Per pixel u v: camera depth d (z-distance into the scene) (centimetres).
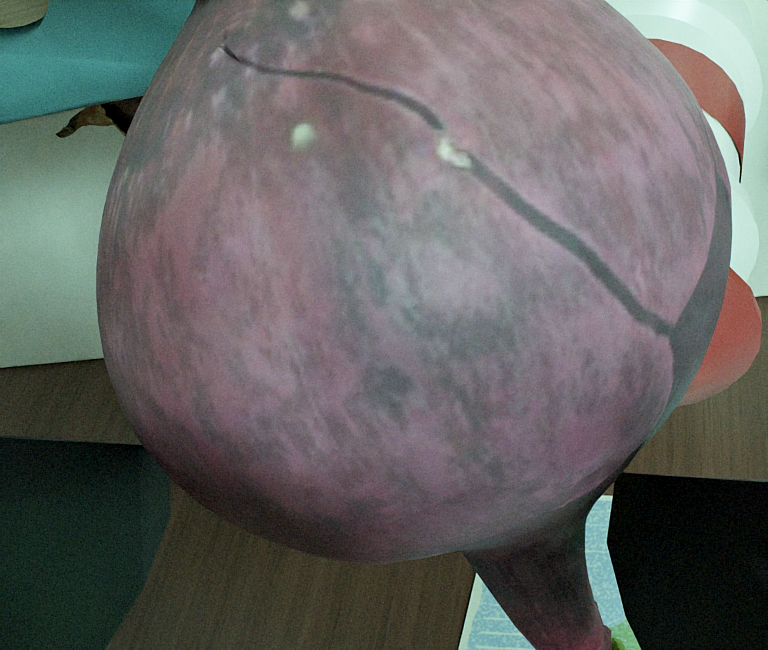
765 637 8.1
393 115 8.2
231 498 9.7
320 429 8.5
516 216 8.2
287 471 8.9
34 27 18.3
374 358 8.2
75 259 41.2
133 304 9.3
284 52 8.7
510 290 8.2
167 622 35.0
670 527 10.3
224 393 8.7
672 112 9.2
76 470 9.5
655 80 9.3
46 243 40.7
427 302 8.1
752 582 8.4
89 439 43.2
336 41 8.6
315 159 8.2
